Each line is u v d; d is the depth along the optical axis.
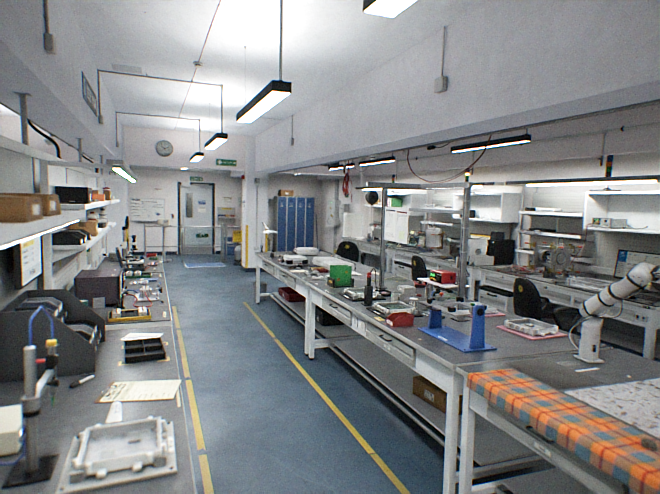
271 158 9.155
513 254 6.895
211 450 3.204
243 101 6.782
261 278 9.993
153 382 2.198
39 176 3.115
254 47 4.345
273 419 3.662
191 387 4.231
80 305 2.726
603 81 2.454
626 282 2.364
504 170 7.241
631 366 2.637
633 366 2.639
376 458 3.155
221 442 3.308
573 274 5.838
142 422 1.712
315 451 3.220
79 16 3.772
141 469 1.475
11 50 2.022
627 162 5.415
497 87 3.181
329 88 5.833
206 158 10.332
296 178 14.697
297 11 3.490
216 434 3.416
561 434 1.887
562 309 4.662
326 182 14.587
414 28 3.765
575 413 2.013
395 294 4.003
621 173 5.481
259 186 10.687
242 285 9.144
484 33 3.303
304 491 2.786
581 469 1.838
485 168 7.647
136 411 1.914
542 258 5.674
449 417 2.650
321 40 4.098
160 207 13.330
